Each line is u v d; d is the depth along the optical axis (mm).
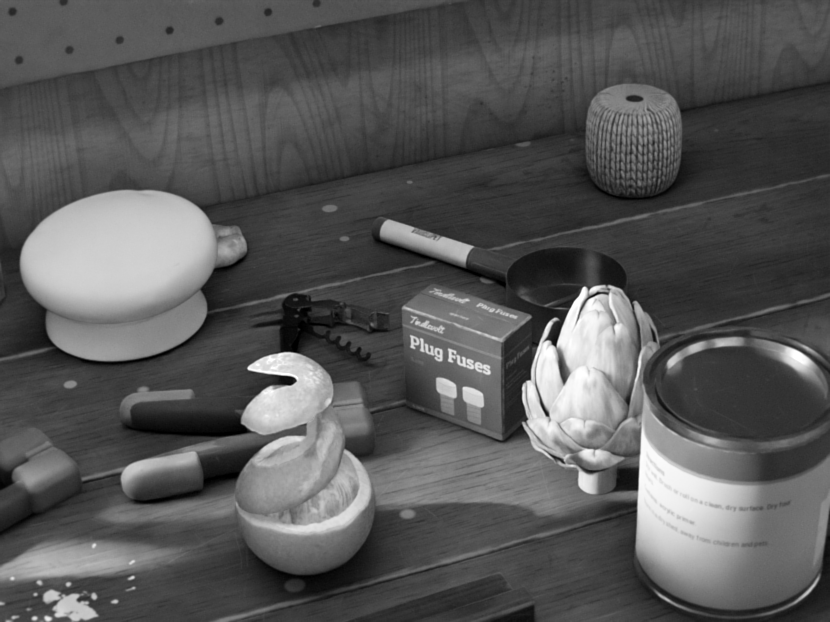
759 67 1511
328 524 950
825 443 897
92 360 1189
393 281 1265
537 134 1461
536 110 1450
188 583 988
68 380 1169
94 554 1012
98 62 1260
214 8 1274
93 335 1178
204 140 1353
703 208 1343
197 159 1358
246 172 1380
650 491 936
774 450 879
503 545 1010
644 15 1442
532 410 1009
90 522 1038
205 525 1033
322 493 949
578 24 1424
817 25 1512
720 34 1479
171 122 1335
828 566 976
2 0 1209
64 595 977
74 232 1183
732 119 1478
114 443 1106
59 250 1170
